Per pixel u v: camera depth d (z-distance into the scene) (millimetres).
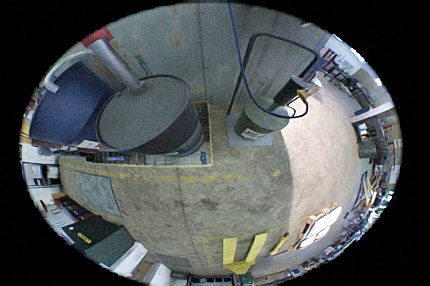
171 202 870
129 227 755
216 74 567
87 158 817
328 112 1078
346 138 983
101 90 264
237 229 790
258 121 521
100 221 575
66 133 178
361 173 796
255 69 481
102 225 505
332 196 795
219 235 773
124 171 928
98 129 252
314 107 1083
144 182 908
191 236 768
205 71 530
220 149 968
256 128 575
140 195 878
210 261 589
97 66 184
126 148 226
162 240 730
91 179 886
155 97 271
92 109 258
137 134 247
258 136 717
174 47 267
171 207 858
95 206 788
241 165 938
